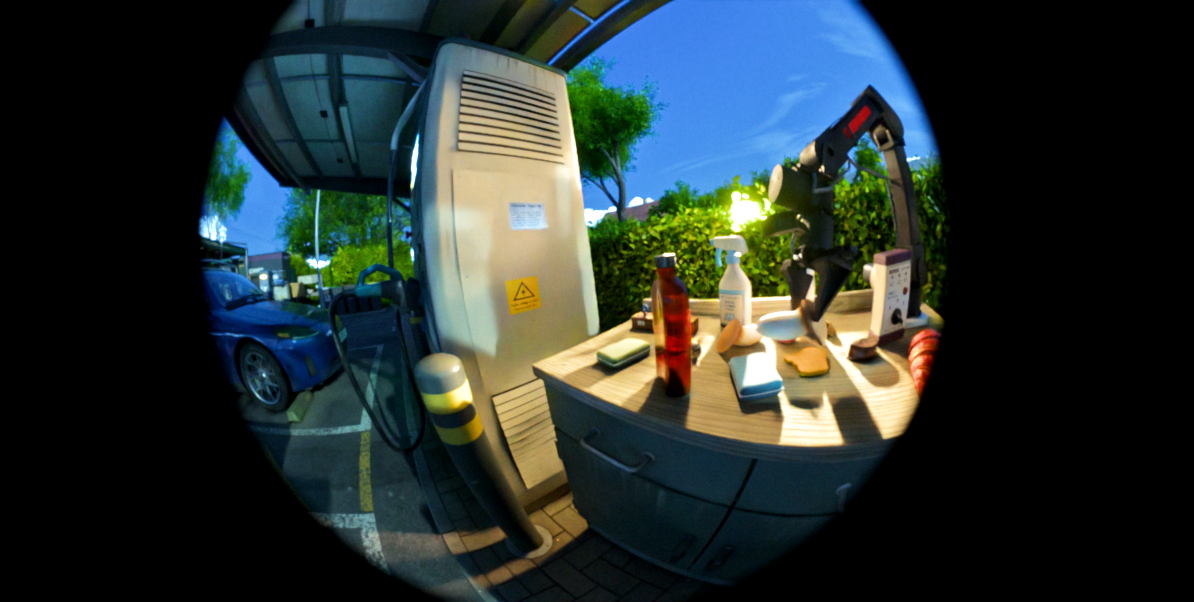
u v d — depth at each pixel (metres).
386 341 3.014
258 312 0.677
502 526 0.348
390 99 1.502
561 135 0.876
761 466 0.139
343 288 5.426
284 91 0.574
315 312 1.461
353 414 1.005
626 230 1.779
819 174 0.211
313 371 1.003
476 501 0.593
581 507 0.446
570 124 0.918
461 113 0.610
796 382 0.205
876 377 0.093
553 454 0.673
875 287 0.169
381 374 1.828
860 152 4.092
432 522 0.388
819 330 0.183
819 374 0.188
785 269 0.273
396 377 1.823
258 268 1.917
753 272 1.080
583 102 11.139
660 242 1.620
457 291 0.574
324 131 1.426
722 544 0.120
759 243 1.117
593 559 0.307
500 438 0.570
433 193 0.555
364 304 5.906
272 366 0.577
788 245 0.954
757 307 0.498
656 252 1.646
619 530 0.323
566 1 0.887
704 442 0.194
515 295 0.684
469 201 0.619
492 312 0.630
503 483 0.399
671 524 0.216
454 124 0.596
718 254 0.499
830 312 0.336
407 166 2.911
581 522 0.509
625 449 0.309
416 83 1.415
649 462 0.270
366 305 5.955
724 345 0.362
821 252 0.215
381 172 2.854
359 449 0.675
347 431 0.783
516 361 0.655
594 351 0.524
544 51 1.427
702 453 0.206
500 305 0.649
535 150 0.786
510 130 0.725
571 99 10.707
